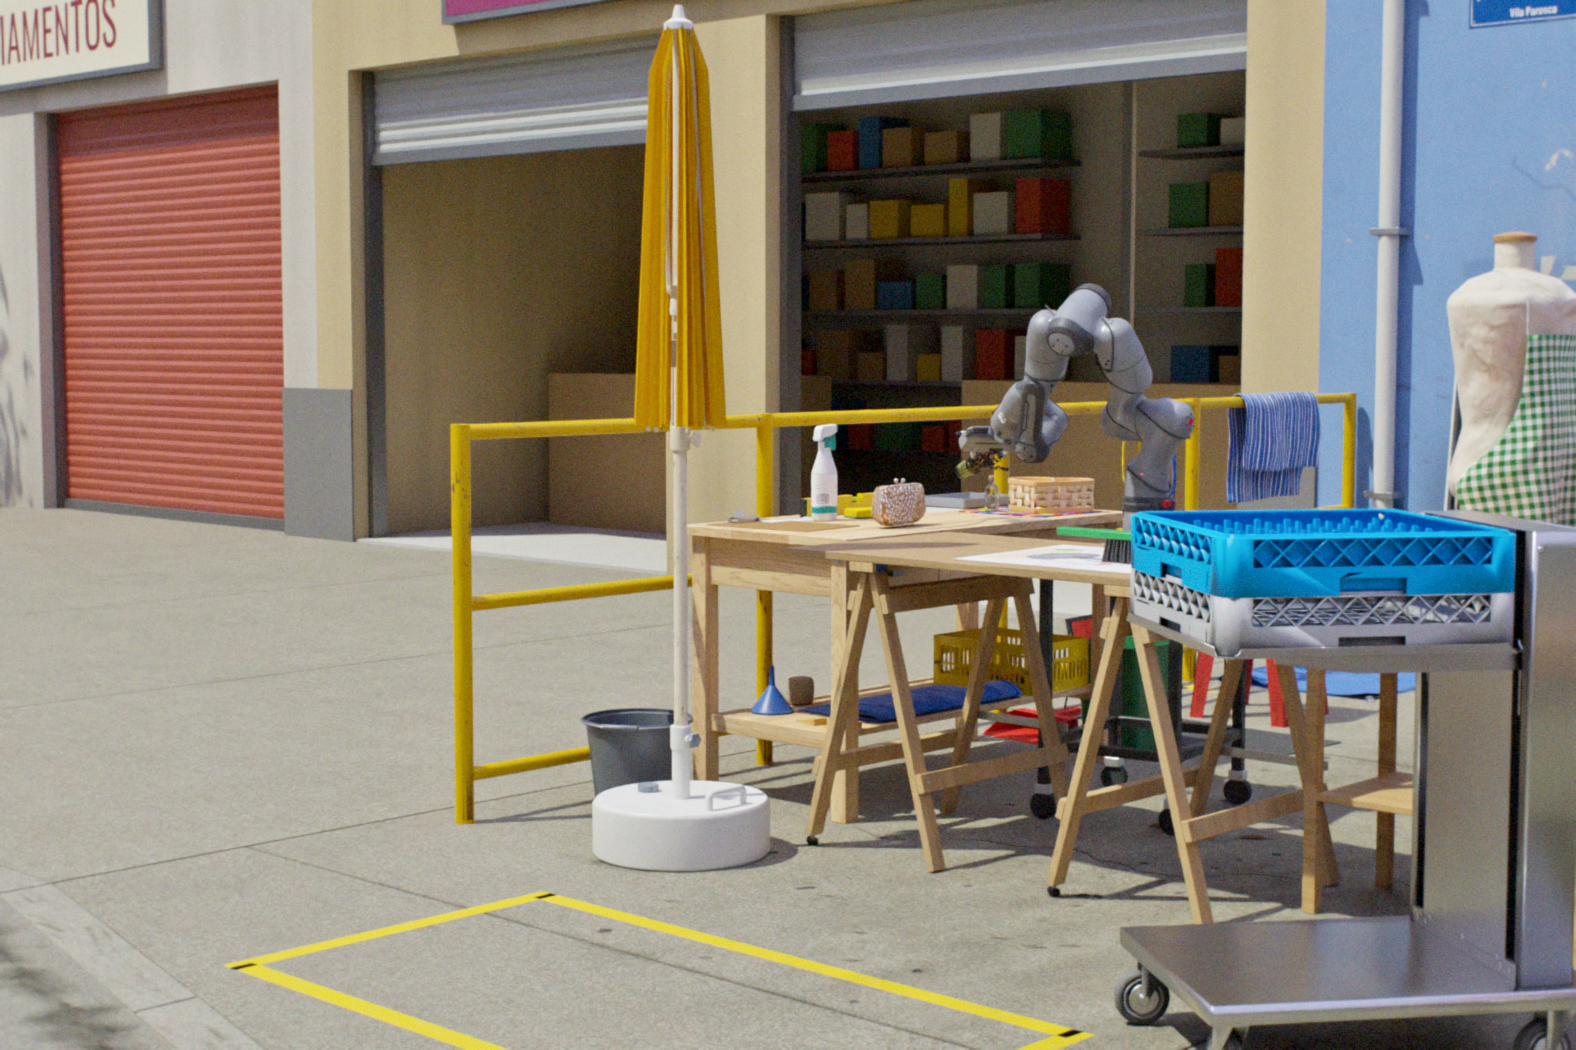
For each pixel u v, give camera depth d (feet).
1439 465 28.065
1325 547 11.689
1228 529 12.483
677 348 17.030
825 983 14.052
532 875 16.851
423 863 17.231
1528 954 12.098
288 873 16.909
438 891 16.366
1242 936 13.115
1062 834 16.053
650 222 17.034
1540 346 16.075
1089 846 17.818
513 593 18.880
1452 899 12.926
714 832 16.970
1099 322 18.367
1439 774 13.075
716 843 16.983
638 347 17.345
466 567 18.447
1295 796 16.302
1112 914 15.729
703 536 19.469
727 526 19.480
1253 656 11.592
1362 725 23.345
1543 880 12.077
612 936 15.146
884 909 15.861
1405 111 28.101
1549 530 11.978
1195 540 12.003
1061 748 18.188
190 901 16.073
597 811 17.308
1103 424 18.961
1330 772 20.837
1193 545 12.036
